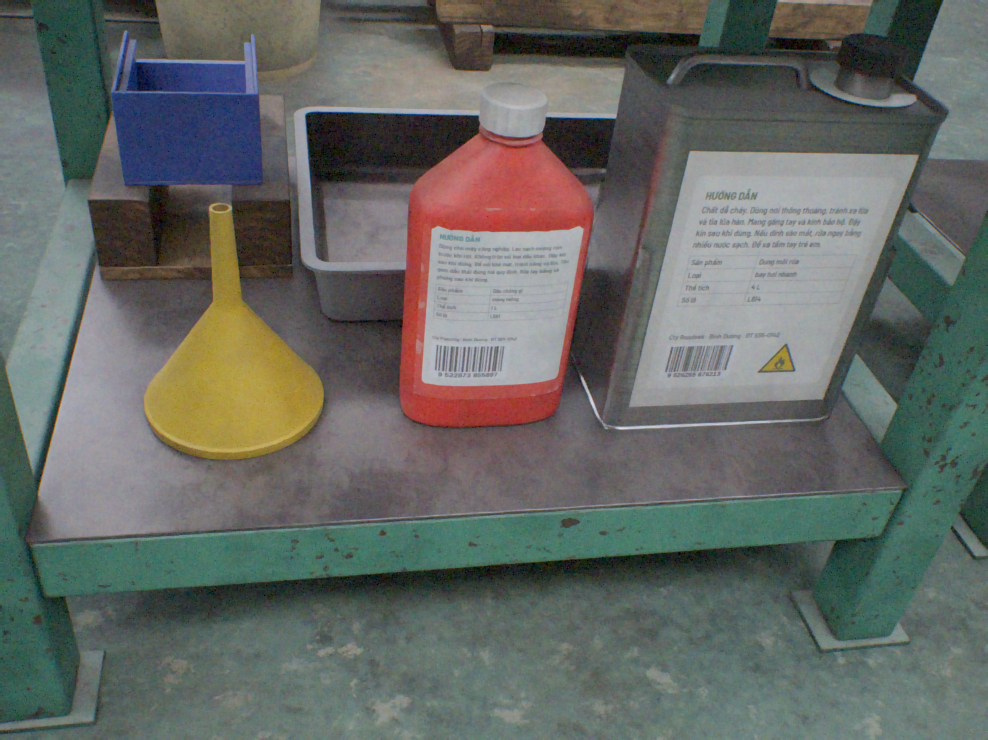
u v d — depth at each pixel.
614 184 0.641
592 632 0.762
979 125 1.743
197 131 0.736
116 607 0.736
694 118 0.544
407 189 0.943
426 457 0.647
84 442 0.626
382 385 0.703
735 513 0.657
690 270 0.609
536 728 0.690
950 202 1.053
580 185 0.599
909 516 0.686
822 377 0.688
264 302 0.771
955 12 2.337
